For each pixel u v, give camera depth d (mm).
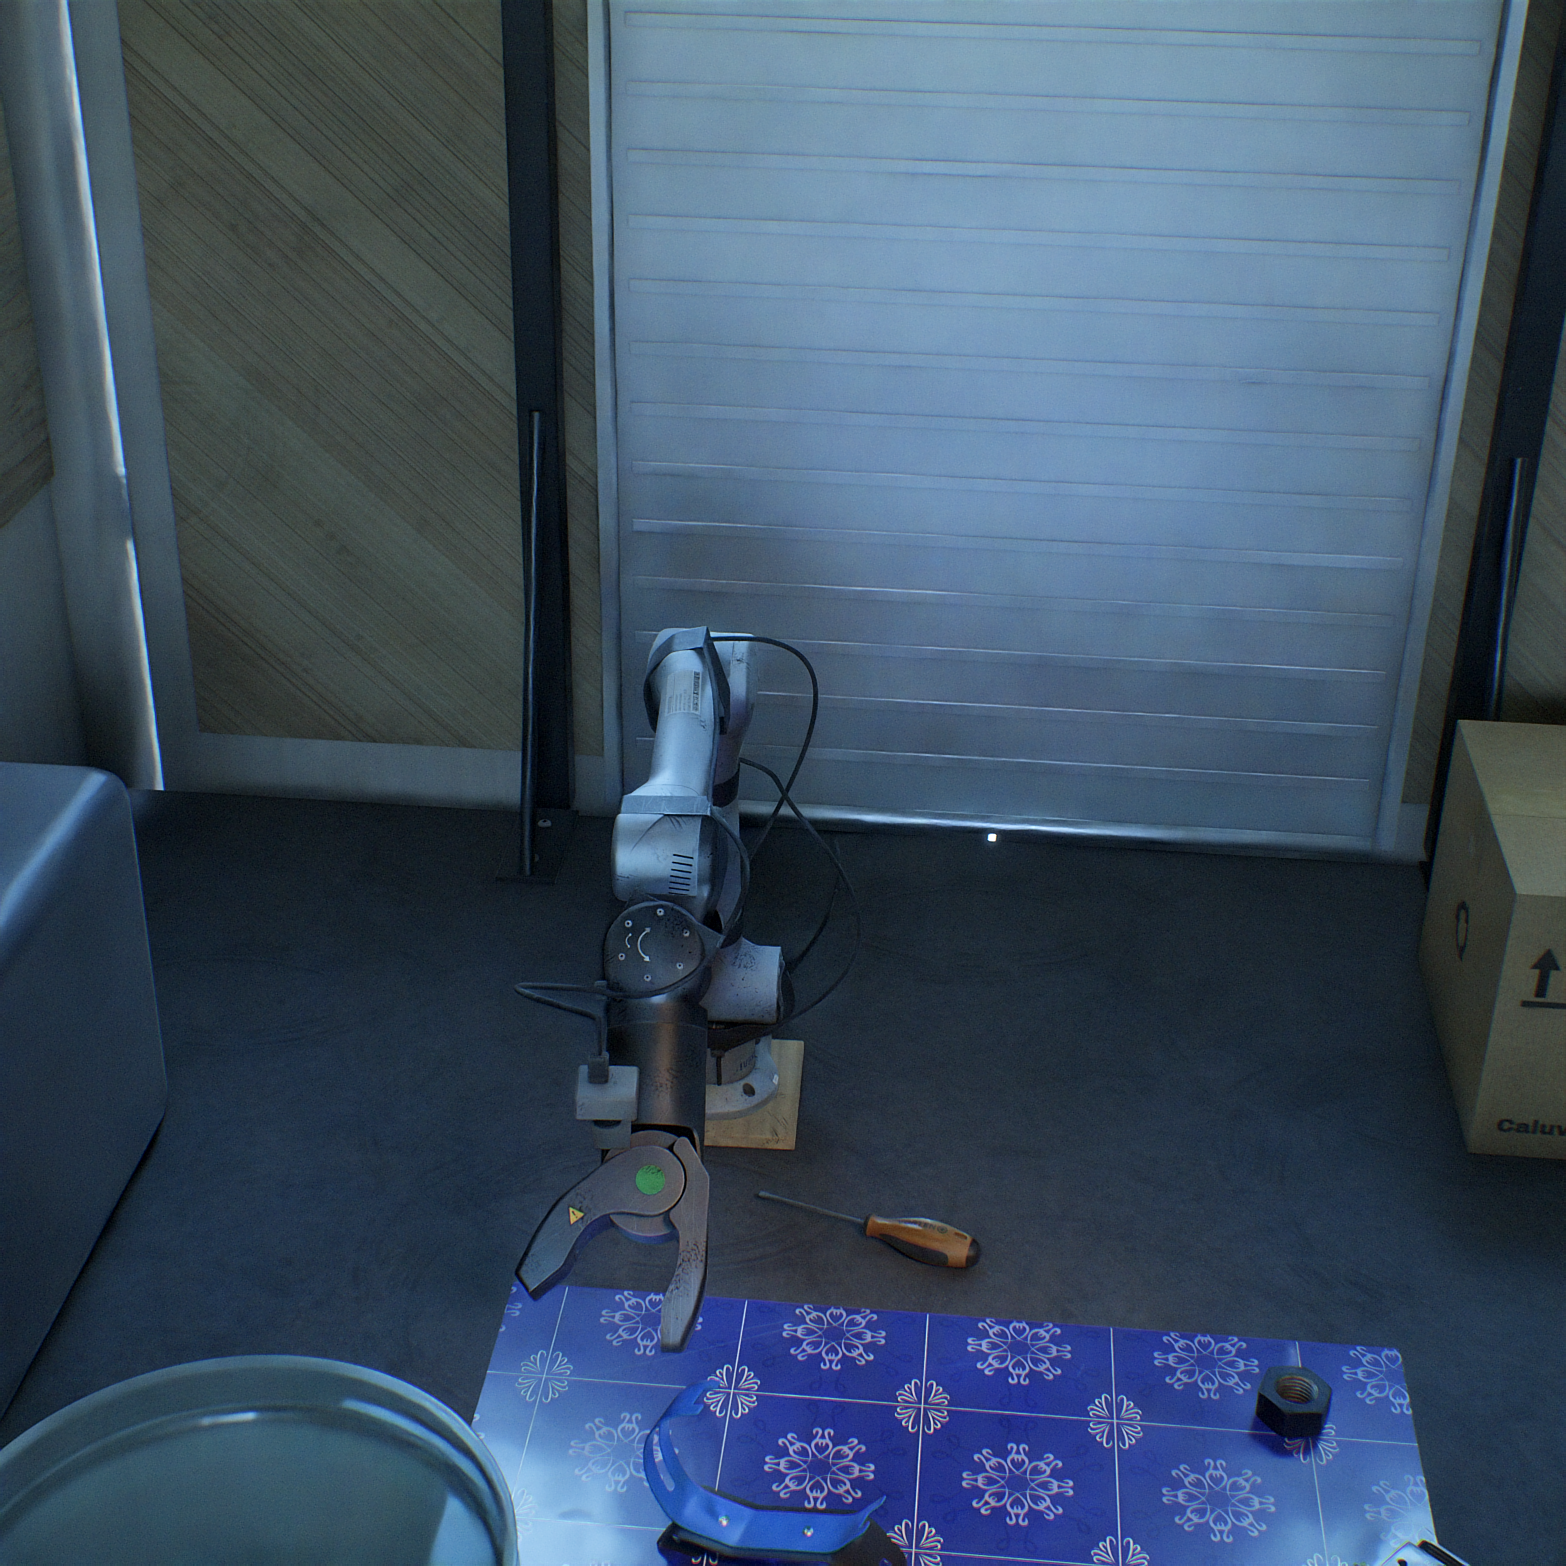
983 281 2197
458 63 2199
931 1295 1849
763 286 2217
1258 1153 2012
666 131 2160
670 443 2302
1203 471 2264
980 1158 2000
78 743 2492
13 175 2227
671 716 1637
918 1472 1683
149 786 2584
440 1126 2028
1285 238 2152
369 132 2238
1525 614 2356
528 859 2374
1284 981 2243
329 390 2364
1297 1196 1962
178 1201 1935
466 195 2257
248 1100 2056
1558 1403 1755
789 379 2260
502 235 2273
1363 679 2347
